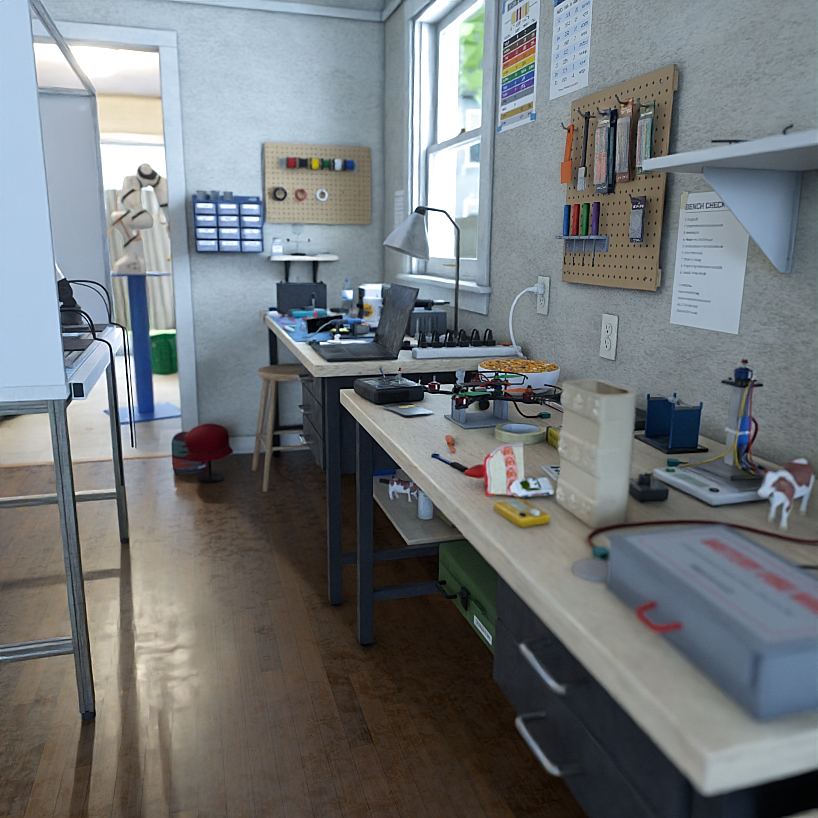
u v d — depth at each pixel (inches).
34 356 60.65
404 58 135.31
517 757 65.05
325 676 76.89
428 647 82.63
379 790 60.95
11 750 65.26
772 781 24.77
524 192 90.14
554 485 47.10
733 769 22.67
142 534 113.57
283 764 63.87
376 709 71.54
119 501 108.52
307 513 123.10
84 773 62.54
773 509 41.21
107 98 257.41
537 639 35.03
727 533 32.70
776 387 52.55
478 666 79.01
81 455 154.89
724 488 44.46
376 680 76.29
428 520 100.85
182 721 69.45
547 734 35.88
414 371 86.89
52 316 60.38
